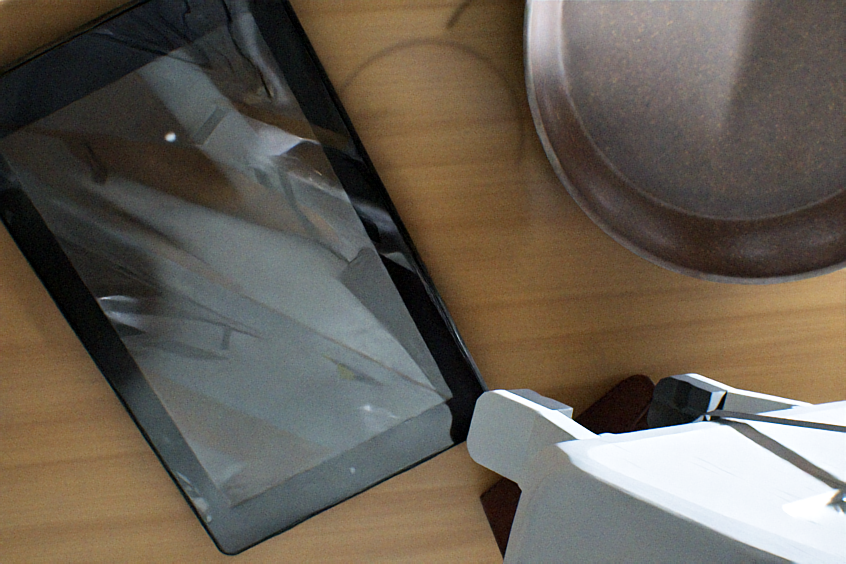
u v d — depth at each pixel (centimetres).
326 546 47.5
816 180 44.5
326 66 41.0
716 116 43.1
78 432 44.3
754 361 47.5
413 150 42.5
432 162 42.7
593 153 42.7
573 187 40.8
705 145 43.4
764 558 20.0
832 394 48.6
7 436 43.9
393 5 40.6
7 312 42.3
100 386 43.8
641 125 42.8
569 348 46.1
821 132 43.9
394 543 47.9
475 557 48.7
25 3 38.9
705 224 44.2
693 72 42.4
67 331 42.9
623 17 41.4
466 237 43.9
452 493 47.5
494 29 41.4
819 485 24.5
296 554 47.5
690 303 46.2
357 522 47.4
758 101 43.1
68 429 44.2
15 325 42.5
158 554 46.5
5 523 45.1
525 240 44.3
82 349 43.2
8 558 45.6
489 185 43.3
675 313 46.3
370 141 42.1
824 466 26.0
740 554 20.2
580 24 41.2
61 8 39.1
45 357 43.1
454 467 47.2
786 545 20.4
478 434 29.7
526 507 22.7
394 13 40.7
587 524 21.6
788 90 43.1
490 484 47.7
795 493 23.6
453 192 43.2
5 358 42.9
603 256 45.0
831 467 26.1
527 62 39.1
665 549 20.8
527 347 45.8
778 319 47.0
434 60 41.5
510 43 41.7
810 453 26.8
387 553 48.1
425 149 42.5
